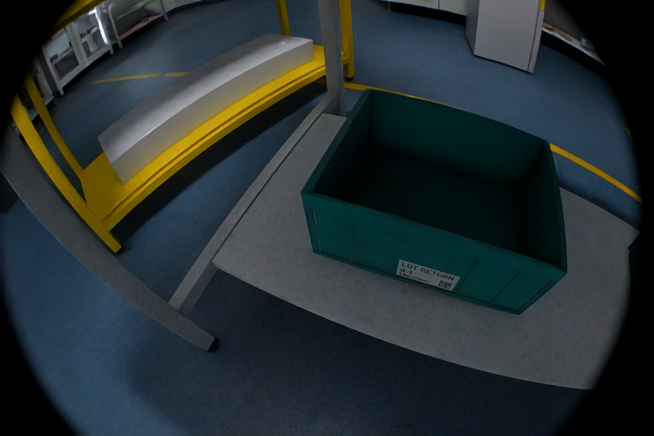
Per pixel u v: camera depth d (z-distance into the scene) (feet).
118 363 2.050
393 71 4.469
